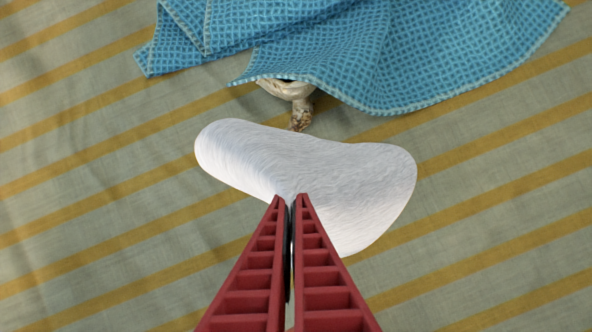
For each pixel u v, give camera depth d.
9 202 0.397
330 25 0.384
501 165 0.359
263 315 0.103
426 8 0.378
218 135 0.213
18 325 0.382
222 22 0.365
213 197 0.379
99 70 0.404
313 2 0.361
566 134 0.356
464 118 0.366
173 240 0.378
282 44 0.386
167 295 0.372
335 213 0.185
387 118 0.373
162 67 0.385
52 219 0.391
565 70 0.363
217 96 0.390
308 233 0.145
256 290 0.112
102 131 0.397
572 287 0.342
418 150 0.367
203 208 0.379
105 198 0.388
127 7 0.409
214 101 0.390
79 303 0.379
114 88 0.401
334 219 0.186
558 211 0.350
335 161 0.202
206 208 0.378
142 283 0.376
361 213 0.198
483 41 0.368
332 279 0.119
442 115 0.368
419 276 0.354
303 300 0.107
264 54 0.386
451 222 0.357
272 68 0.367
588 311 0.338
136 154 0.391
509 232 0.352
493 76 0.365
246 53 0.392
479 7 0.358
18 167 0.401
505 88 0.366
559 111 0.359
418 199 0.362
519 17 0.367
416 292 0.353
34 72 0.411
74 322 0.377
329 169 0.189
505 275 0.348
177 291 0.372
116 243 0.382
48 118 0.404
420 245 0.357
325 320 0.102
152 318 0.371
